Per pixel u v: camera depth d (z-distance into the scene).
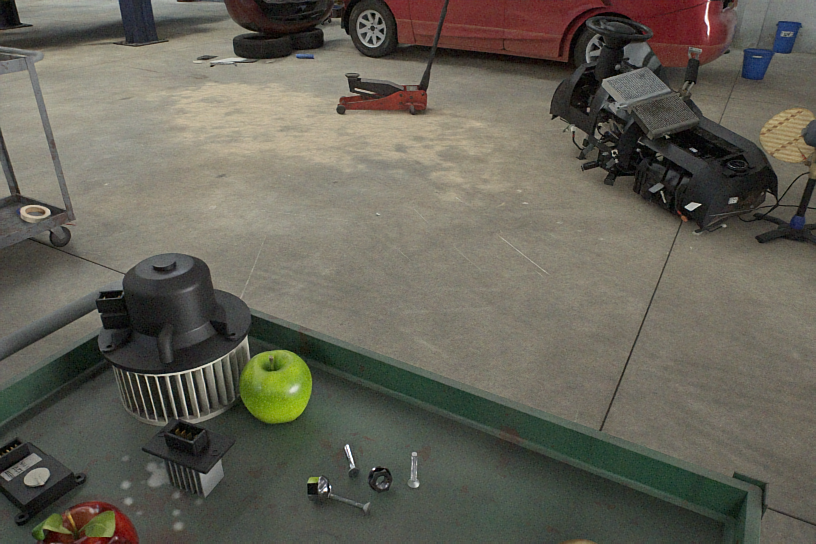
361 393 0.719
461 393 0.671
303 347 0.771
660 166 3.132
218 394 0.684
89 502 0.499
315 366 0.763
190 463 0.556
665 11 5.168
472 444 0.650
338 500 0.572
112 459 0.624
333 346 0.742
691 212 2.918
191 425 0.577
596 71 3.555
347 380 0.740
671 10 5.149
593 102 3.495
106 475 0.605
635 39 3.265
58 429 0.659
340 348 0.737
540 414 0.636
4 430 0.656
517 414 0.645
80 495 0.583
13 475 0.582
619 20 3.522
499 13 5.876
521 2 5.699
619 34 3.259
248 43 6.633
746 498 0.548
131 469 0.612
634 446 0.597
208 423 0.672
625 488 0.600
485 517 0.569
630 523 0.565
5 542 0.536
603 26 3.460
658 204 3.143
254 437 0.655
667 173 3.054
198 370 0.647
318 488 0.569
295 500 0.583
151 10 7.493
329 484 0.586
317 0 7.169
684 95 3.212
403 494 0.591
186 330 0.648
